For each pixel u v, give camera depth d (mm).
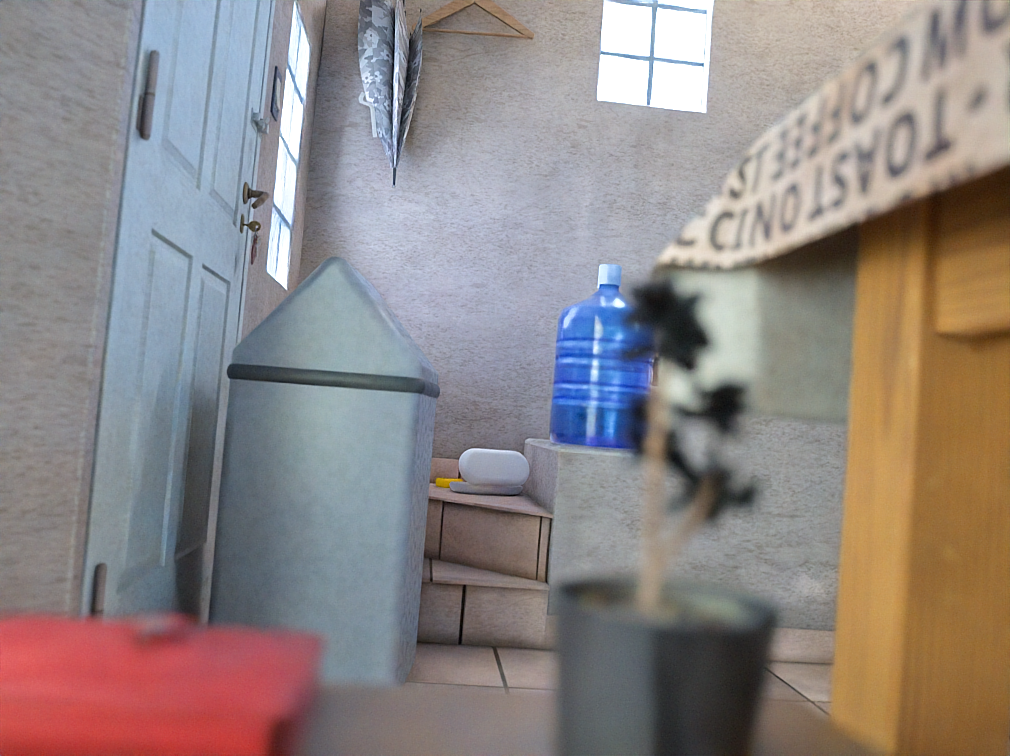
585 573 2252
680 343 276
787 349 637
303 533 1674
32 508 1144
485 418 3018
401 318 3007
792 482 2310
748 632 257
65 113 1158
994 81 352
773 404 628
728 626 253
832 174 500
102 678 262
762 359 631
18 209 1110
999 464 516
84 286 1195
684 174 3117
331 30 3029
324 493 1677
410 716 313
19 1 1095
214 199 1815
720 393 288
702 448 2293
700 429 2295
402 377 1682
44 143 1135
